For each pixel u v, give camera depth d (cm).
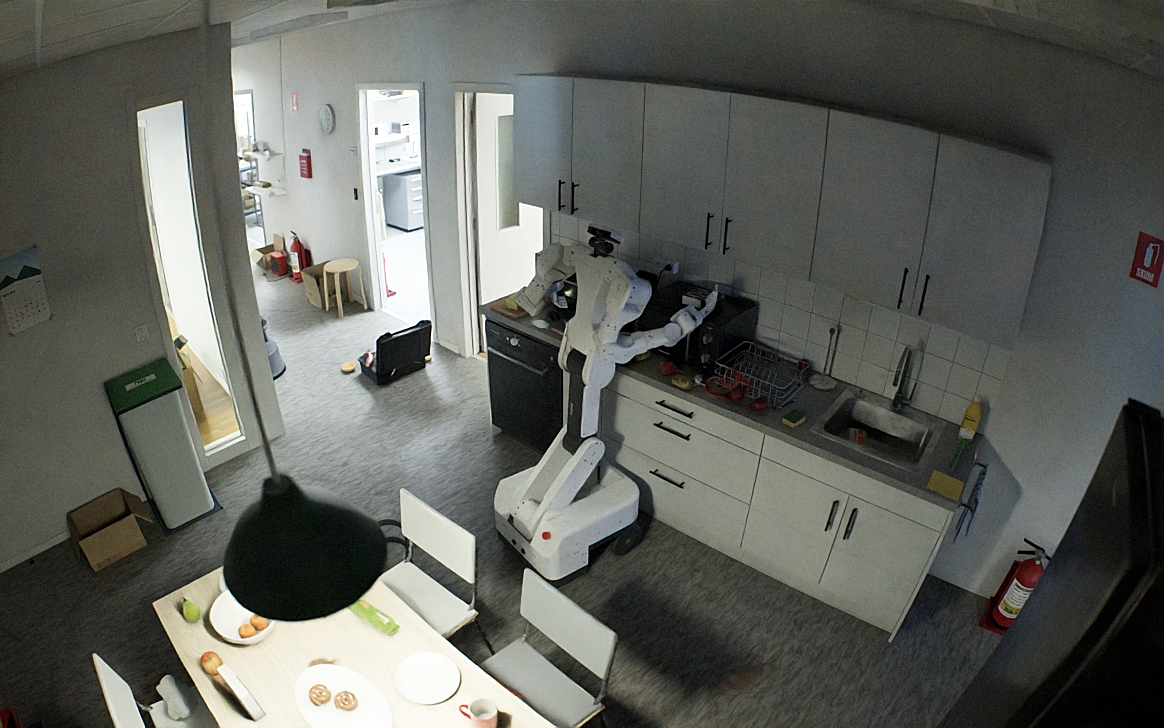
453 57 406.1
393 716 155.9
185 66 271.2
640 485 337.7
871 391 293.8
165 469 294.2
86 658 208.9
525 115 336.9
